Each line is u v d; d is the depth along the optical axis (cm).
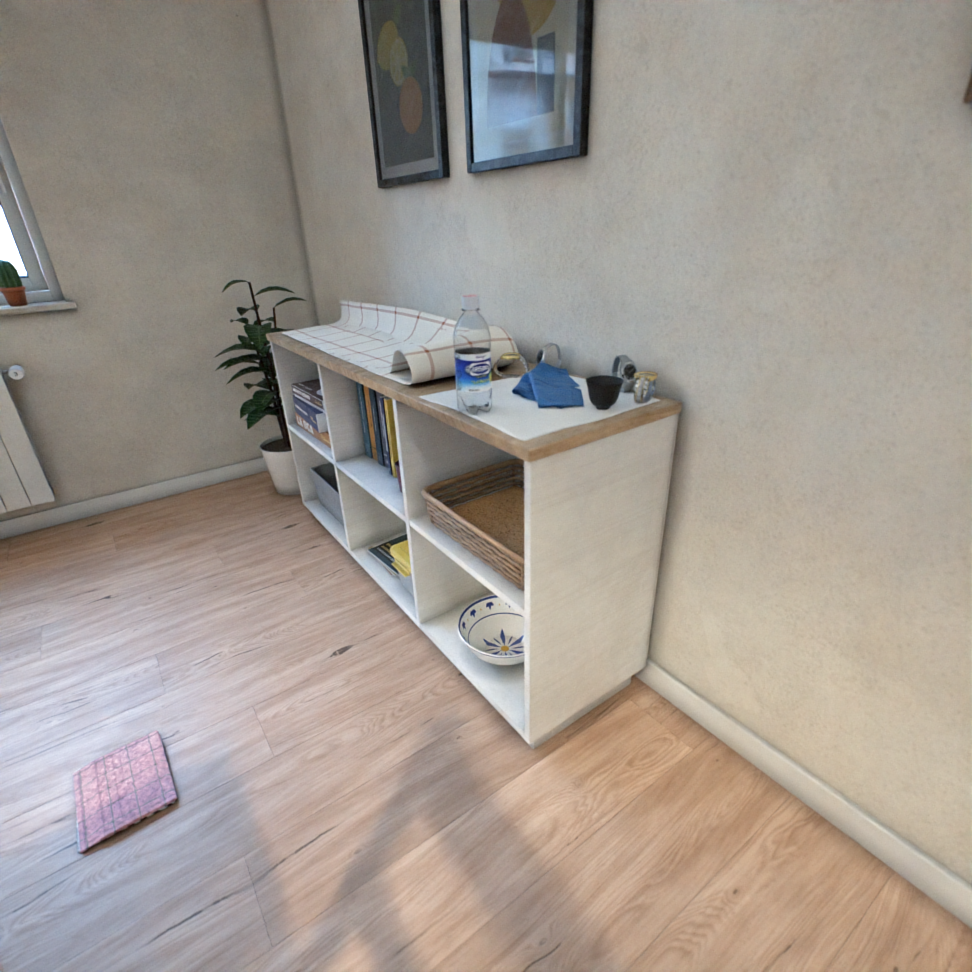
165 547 219.2
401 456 136.2
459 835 111.8
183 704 145.6
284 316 265.9
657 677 141.6
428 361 127.0
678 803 116.1
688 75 93.6
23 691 151.9
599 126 110.7
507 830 112.3
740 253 95.0
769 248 90.9
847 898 99.0
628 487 111.5
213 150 227.4
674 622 132.8
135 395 241.3
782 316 92.2
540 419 104.3
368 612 177.5
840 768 107.4
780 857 105.7
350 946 95.2
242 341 226.8
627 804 116.3
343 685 149.6
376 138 177.3
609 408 108.8
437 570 156.4
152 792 121.1
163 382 245.8
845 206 80.6
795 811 113.7
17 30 185.1
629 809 115.3
